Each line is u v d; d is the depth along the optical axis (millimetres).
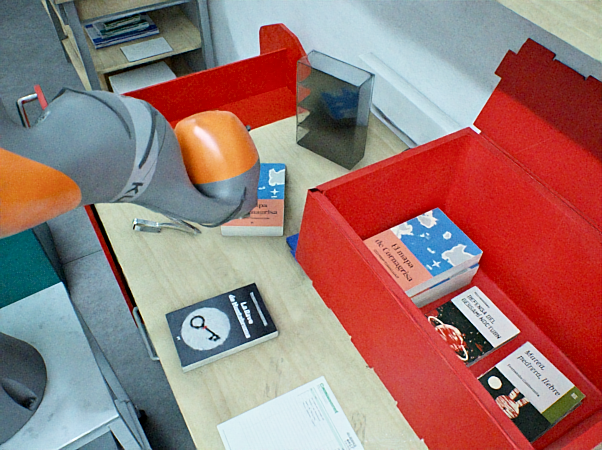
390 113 1355
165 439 1764
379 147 1403
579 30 591
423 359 754
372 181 978
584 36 589
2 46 3400
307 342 1014
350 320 917
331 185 937
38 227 1991
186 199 695
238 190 767
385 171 979
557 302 973
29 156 482
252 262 1141
